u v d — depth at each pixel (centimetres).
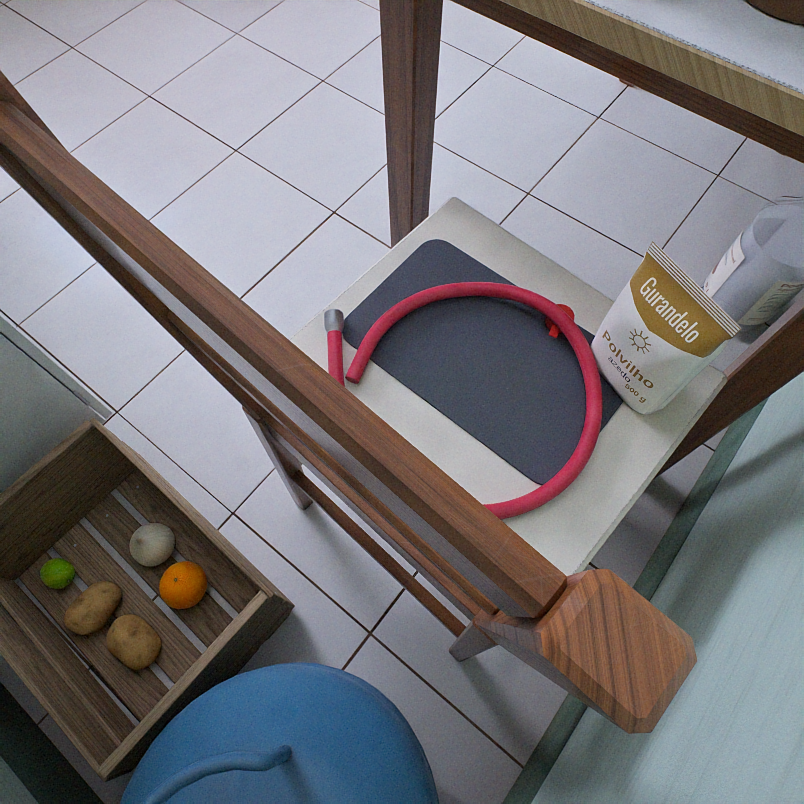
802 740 37.7
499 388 65.2
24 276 129.1
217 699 63.8
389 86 72.2
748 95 42.8
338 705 62.8
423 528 20.9
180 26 165.9
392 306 70.1
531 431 63.0
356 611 98.2
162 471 109.2
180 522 104.2
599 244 130.5
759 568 59.8
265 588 81.8
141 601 98.6
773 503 67.7
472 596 34.5
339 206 136.5
